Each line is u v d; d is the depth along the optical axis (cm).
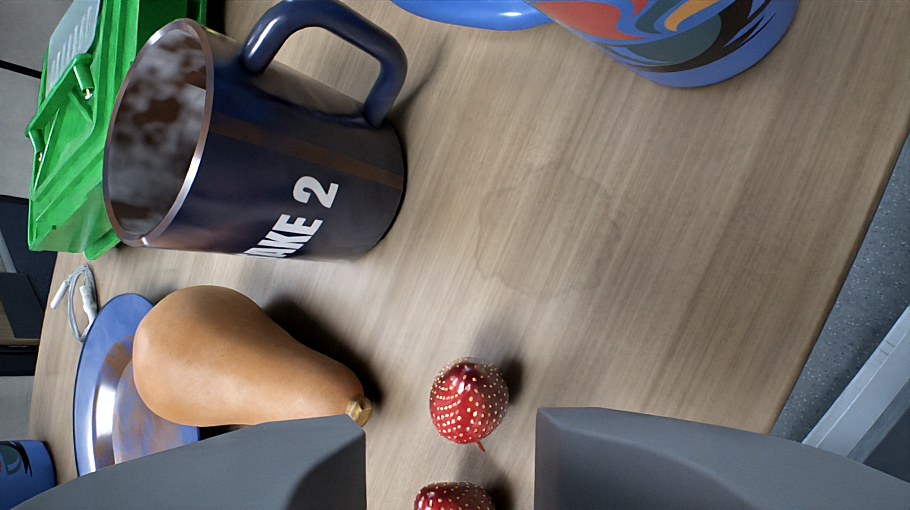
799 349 15.1
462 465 20.3
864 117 14.8
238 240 17.9
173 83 19.4
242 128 15.7
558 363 18.8
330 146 19.0
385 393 22.5
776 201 15.8
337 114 19.8
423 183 22.7
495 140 21.1
